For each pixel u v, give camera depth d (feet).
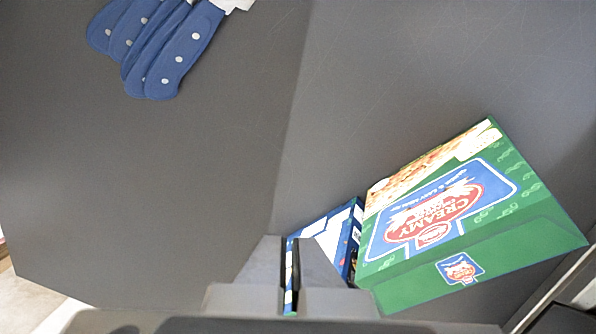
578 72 0.825
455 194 0.745
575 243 0.583
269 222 1.309
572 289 0.983
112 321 0.195
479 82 0.890
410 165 1.022
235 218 1.346
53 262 1.849
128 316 0.199
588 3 0.762
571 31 0.792
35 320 5.786
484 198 0.666
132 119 1.252
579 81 0.833
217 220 1.378
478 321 1.261
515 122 0.912
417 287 0.718
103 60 1.167
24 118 1.397
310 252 0.340
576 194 0.958
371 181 1.109
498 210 0.614
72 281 1.889
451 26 0.849
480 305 1.224
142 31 0.981
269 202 1.263
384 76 0.946
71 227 1.660
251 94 1.079
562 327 0.994
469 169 0.782
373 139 1.040
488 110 0.916
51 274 1.912
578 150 0.904
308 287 0.270
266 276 0.293
